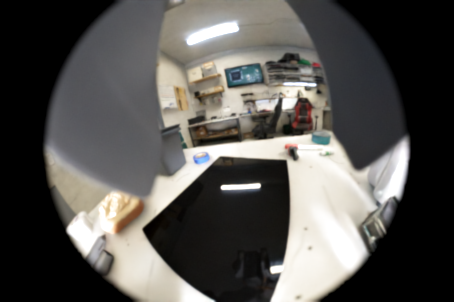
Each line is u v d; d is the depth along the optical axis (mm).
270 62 1786
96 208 87
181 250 67
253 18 848
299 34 1032
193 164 303
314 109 1959
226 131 2937
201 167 278
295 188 138
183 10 499
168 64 1706
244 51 2048
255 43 1780
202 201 149
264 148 318
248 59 2144
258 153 294
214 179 205
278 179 164
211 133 2942
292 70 1811
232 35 1427
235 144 405
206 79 2501
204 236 89
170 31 884
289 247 57
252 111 2756
